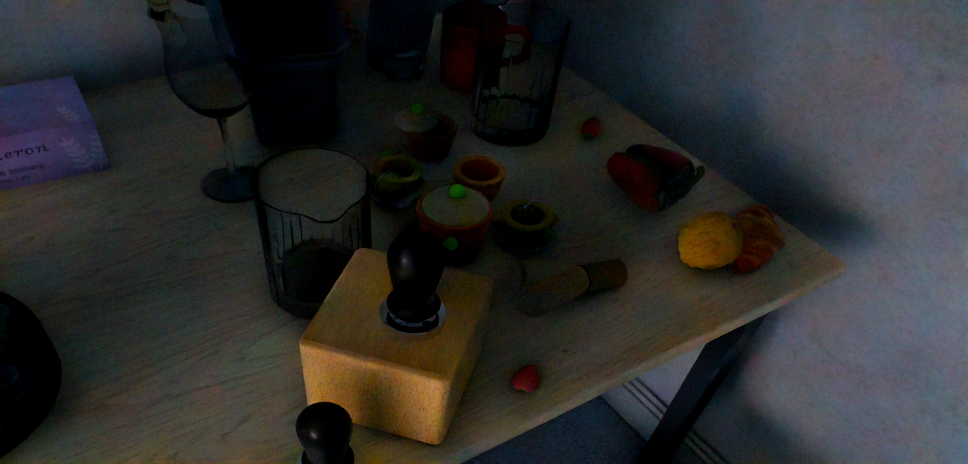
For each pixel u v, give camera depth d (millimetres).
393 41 988
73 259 789
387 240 842
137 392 689
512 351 752
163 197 860
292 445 665
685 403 1117
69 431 658
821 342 1113
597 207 905
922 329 973
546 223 826
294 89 870
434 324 613
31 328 670
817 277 854
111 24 954
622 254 855
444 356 607
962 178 851
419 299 585
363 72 1056
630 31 1144
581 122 1016
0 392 625
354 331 617
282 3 965
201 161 906
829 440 1185
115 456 646
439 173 924
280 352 730
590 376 739
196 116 963
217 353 724
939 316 946
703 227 793
